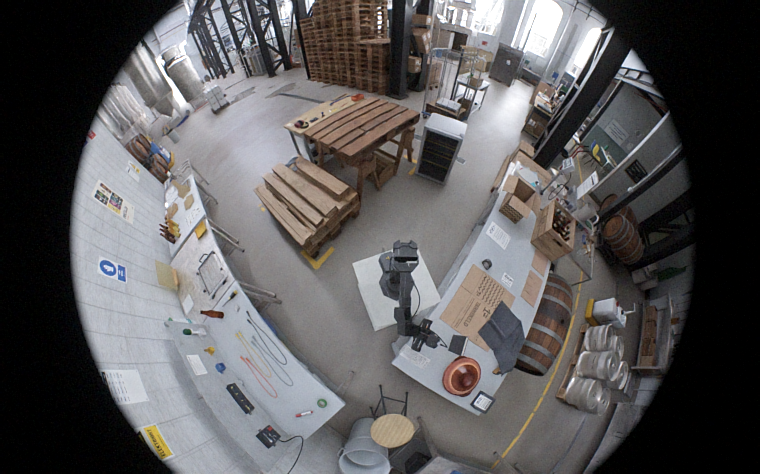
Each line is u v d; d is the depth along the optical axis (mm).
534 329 1135
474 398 805
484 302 1076
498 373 826
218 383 636
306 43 3371
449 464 629
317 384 893
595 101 1132
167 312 806
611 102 1985
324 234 1907
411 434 861
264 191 1944
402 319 660
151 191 1372
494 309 1053
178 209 1482
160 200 1553
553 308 1135
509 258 1211
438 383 871
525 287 1109
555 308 1126
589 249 1204
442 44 6393
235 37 4143
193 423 359
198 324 876
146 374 314
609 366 792
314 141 1866
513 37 5317
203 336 824
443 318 1042
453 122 1943
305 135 1762
